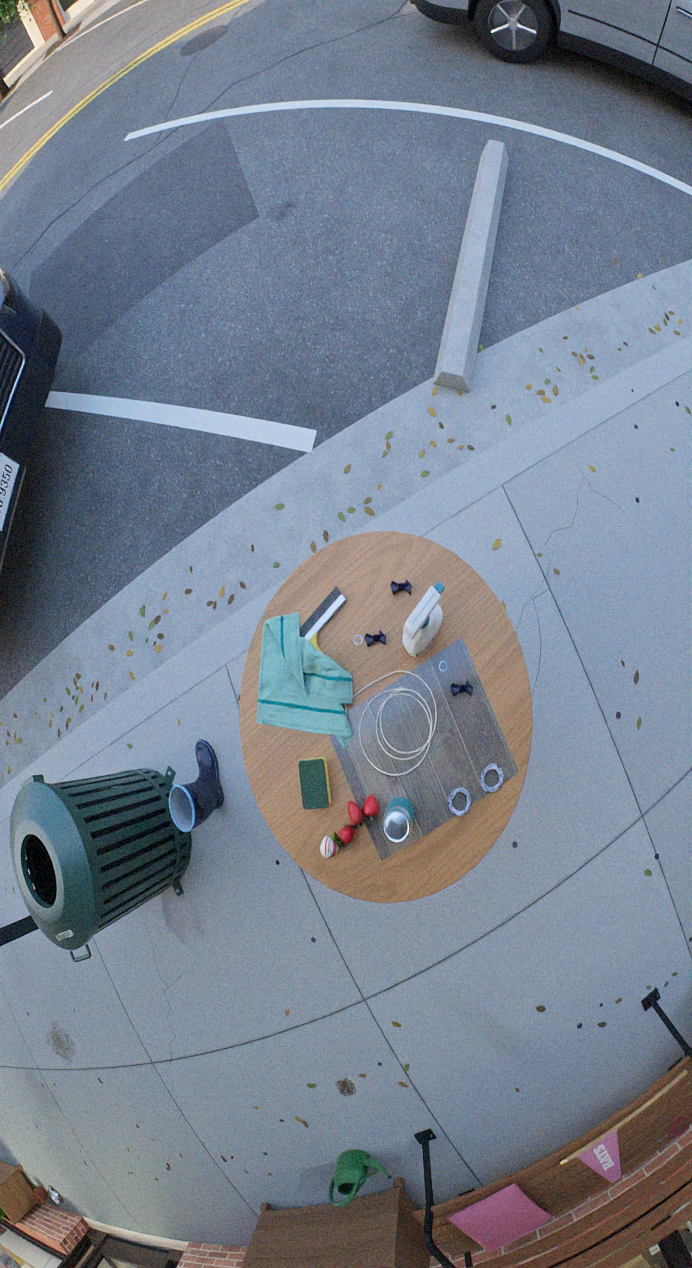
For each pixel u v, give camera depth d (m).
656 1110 1.140
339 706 1.002
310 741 1.008
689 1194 0.777
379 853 0.960
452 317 2.144
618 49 2.380
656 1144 1.091
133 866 1.310
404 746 1.006
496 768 0.986
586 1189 1.060
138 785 1.598
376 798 0.984
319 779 0.962
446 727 1.014
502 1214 0.975
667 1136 1.091
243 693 1.027
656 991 1.624
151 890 1.441
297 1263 0.906
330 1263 0.912
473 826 0.973
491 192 2.328
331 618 1.060
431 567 1.082
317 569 1.082
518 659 1.042
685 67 2.253
